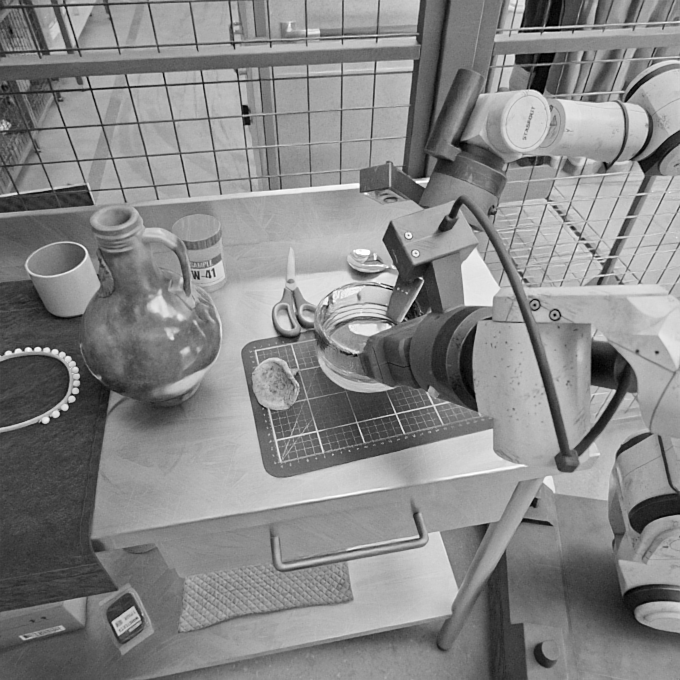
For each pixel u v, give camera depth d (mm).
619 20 1334
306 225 903
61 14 3292
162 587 1145
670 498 838
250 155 3019
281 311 792
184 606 1114
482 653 1283
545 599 1189
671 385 287
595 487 1596
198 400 674
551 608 1176
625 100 724
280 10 1404
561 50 799
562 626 1151
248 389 685
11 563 539
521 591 1200
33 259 745
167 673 1044
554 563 1245
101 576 582
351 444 629
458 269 457
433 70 785
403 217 451
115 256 521
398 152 1754
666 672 1112
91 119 3318
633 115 667
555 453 352
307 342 744
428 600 1133
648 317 296
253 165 2939
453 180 618
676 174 700
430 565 1185
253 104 1653
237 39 4420
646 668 1117
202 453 621
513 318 357
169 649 1062
